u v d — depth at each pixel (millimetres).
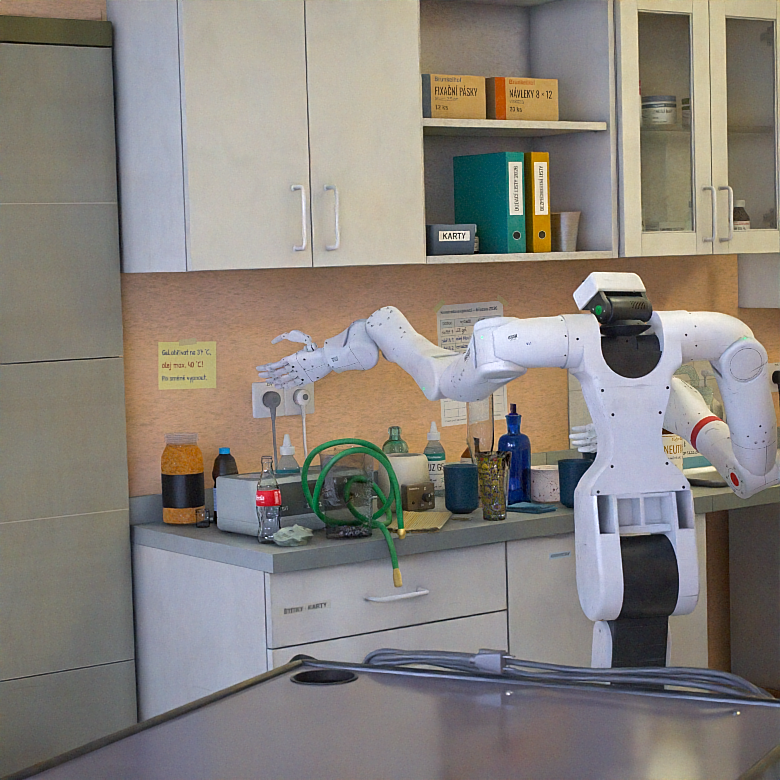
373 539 3897
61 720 4100
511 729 1695
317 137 4096
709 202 4792
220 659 3929
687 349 3644
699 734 1661
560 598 4207
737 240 4856
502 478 4103
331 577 3846
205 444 4335
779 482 3828
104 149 4107
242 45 3977
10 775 1569
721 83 4800
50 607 4075
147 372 4240
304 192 4034
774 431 3742
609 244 4642
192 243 3926
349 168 4147
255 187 4009
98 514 4133
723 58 4801
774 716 1716
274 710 1790
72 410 4087
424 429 4698
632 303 3651
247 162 3996
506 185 4459
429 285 4690
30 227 4013
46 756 4083
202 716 1774
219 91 3949
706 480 4584
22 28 3981
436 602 4005
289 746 1658
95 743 1668
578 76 4693
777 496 4573
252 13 3988
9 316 3993
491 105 4456
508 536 4088
